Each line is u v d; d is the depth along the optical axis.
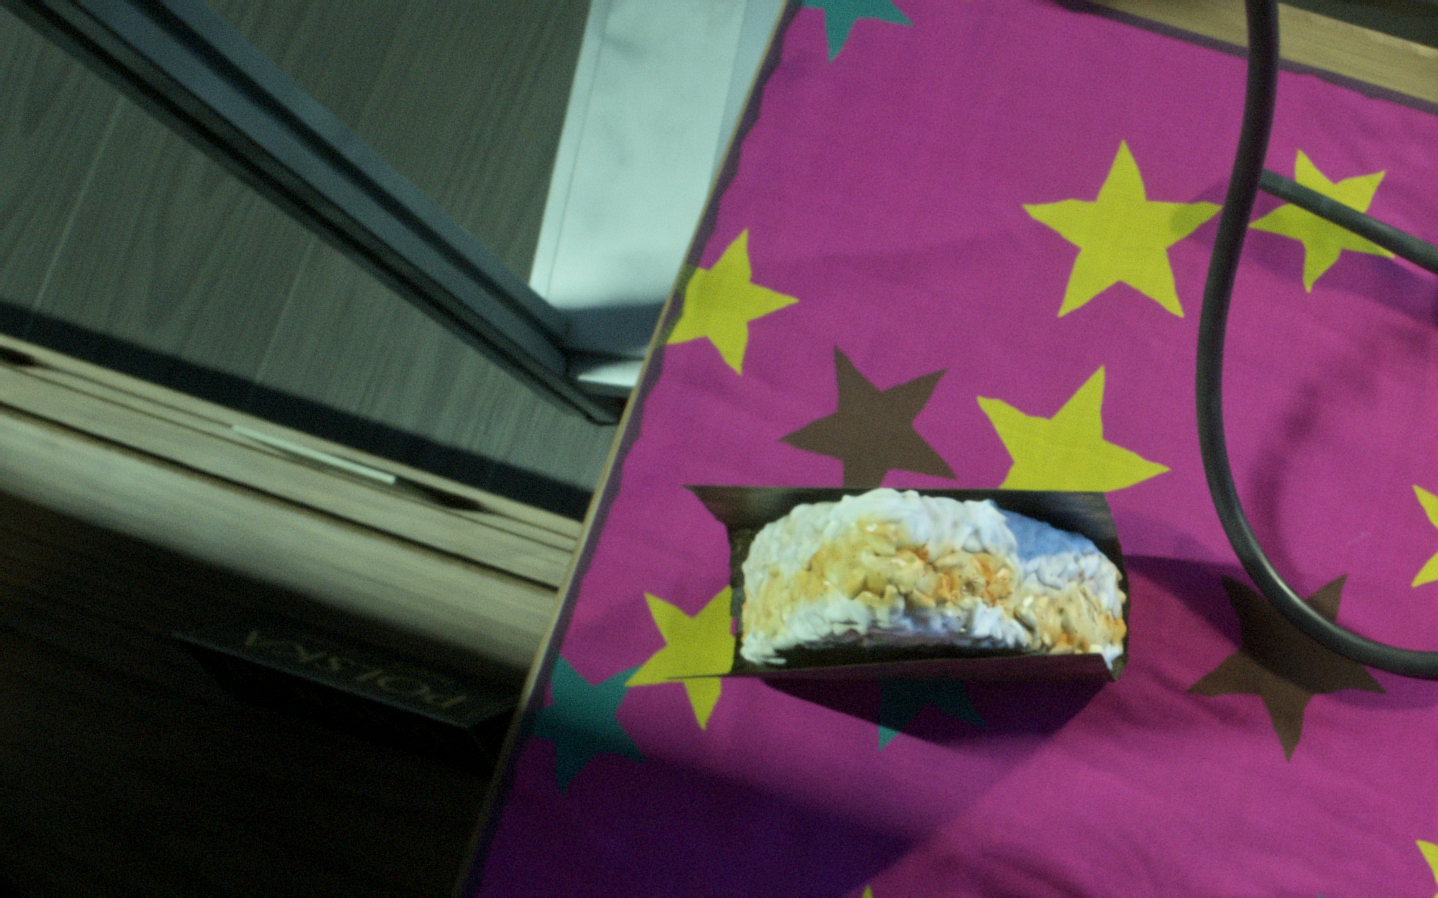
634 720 0.488
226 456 0.682
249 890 0.621
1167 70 0.511
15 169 1.450
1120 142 0.508
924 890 0.482
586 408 1.361
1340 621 0.491
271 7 1.467
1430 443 0.497
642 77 1.301
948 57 0.512
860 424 0.498
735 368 0.500
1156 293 0.503
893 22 0.513
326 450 0.682
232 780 0.626
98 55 0.769
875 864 0.483
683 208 1.288
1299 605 0.484
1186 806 0.485
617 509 0.495
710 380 0.500
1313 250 0.503
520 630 0.633
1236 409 0.498
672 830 0.484
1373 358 0.500
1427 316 0.501
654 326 1.277
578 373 1.284
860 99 0.510
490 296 1.162
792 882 0.482
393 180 1.001
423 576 0.635
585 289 1.280
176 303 1.434
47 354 0.687
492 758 0.627
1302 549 0.493
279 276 1.437
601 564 0.493
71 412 0.684
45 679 0.631
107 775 0.626
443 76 1.458
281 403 1.423
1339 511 0.494
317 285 1.436
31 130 1.454
